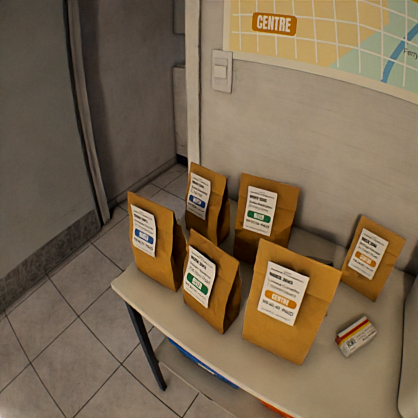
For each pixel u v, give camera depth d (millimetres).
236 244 715
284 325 459
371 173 662
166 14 1992
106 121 1809
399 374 443
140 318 731
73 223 1607
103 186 1846
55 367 1005
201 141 959
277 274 429
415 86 507
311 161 753
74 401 895
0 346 976
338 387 446
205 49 793
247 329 522
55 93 1259
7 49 911
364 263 603
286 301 434
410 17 449
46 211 1392
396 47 499
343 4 527
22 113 1105
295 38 630
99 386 989
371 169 657
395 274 688
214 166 972
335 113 657
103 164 1892
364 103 602
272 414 733
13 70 983
